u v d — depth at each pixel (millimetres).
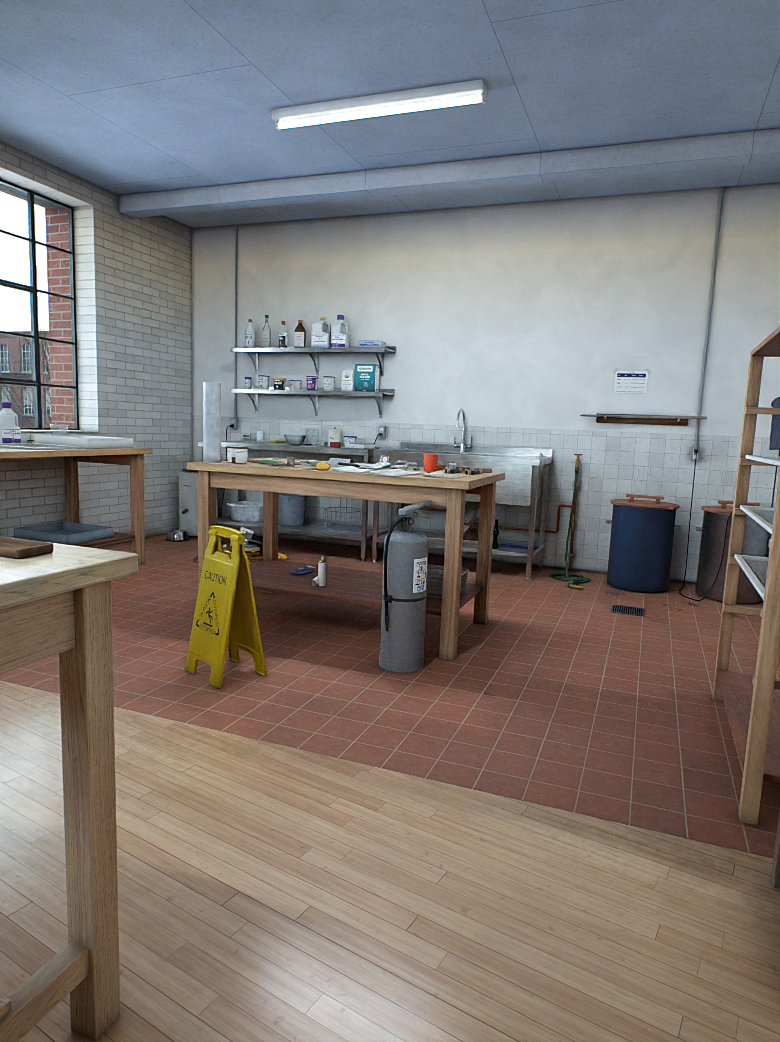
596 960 1399
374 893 1573
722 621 2765
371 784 2051
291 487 3395
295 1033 1204
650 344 5024
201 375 6454
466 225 5400
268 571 3918
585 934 1471
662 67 3235
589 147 4164
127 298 5624
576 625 3843
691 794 2066
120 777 2032
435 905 1542
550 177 4340
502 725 2497
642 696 2831
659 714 2654
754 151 3858
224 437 6444
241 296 6200
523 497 4879
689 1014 1277
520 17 2890
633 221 4966
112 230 5410
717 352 4873
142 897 1529
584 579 5024
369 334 5801
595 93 3507
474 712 2602
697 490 5027
